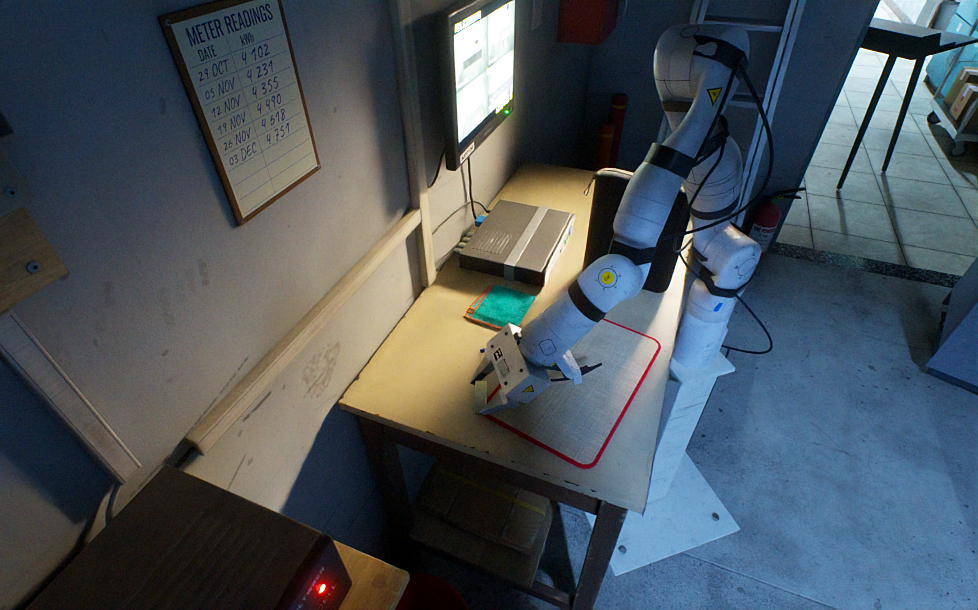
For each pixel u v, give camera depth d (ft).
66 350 1.531
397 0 2.563
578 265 4.001
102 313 1.606
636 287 2.411
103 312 1.609
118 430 1.756
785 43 6.212
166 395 1.907
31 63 1.284
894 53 8.083
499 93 3.673
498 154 4.713
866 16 6.050
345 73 2.422
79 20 1.359
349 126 2.547
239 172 1.954
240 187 1.976
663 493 5.033
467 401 3.011
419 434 2.895
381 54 2.653
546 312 2.601
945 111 11.273
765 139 6.588
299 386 2.679
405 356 3.290
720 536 4.812
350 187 2.678
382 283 3.248
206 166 1.832
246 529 1.665
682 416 4.136
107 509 1.760
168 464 1.994
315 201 2.441
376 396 3.048
